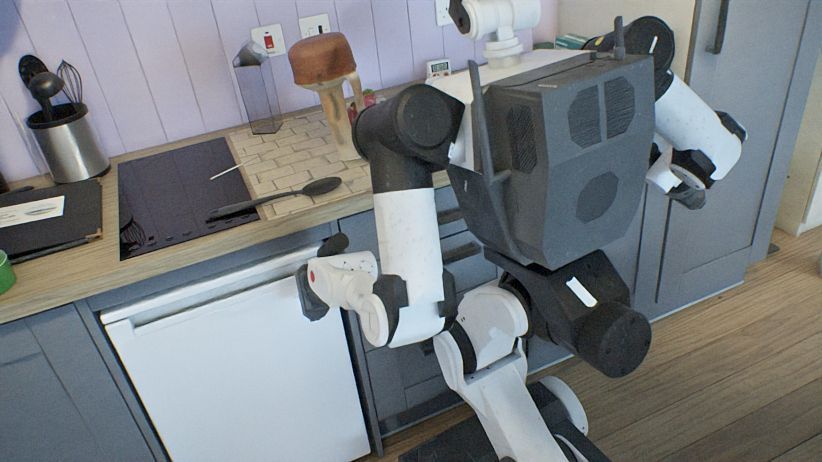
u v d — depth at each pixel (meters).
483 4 0.902
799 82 1.781
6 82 1.492
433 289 0.848
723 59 1.622
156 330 1.304
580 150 0.805
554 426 1.630
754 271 2.334
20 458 1.321
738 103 1.727
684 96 1.030
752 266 2.360
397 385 1.687
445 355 1.369
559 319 0.958
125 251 1.231
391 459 1.793
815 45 1.734
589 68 0.824
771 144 1.875
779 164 1.927
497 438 1.400
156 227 1.302
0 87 1.492
